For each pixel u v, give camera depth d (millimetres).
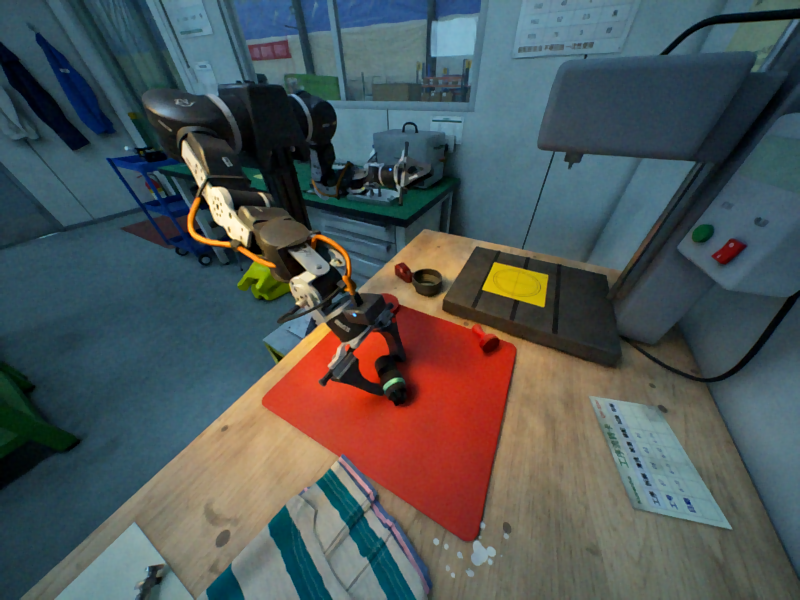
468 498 306
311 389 420
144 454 1062
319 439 359
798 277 266
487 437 361
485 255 693
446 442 356
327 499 301
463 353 478
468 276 613
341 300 380
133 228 2834
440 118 1371
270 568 251
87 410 1210
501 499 310
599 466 337
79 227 2861
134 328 1633
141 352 1481
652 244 433
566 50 1022
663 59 269
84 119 2628
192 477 328
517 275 615
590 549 276
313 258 338
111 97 2720
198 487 319
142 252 2419
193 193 2128
